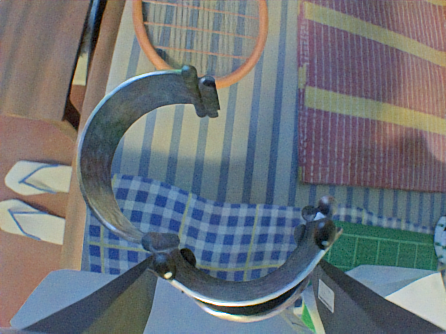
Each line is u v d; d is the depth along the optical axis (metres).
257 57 0.419
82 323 0.071
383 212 0.482
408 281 0.287
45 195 0.788
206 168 0.400
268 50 0.441
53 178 0.785
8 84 0.415
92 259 0.349
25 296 0.747
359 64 0.483
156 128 0.385
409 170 0.500
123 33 0.388
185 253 0.130
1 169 0.756
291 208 0.430
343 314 0.088
